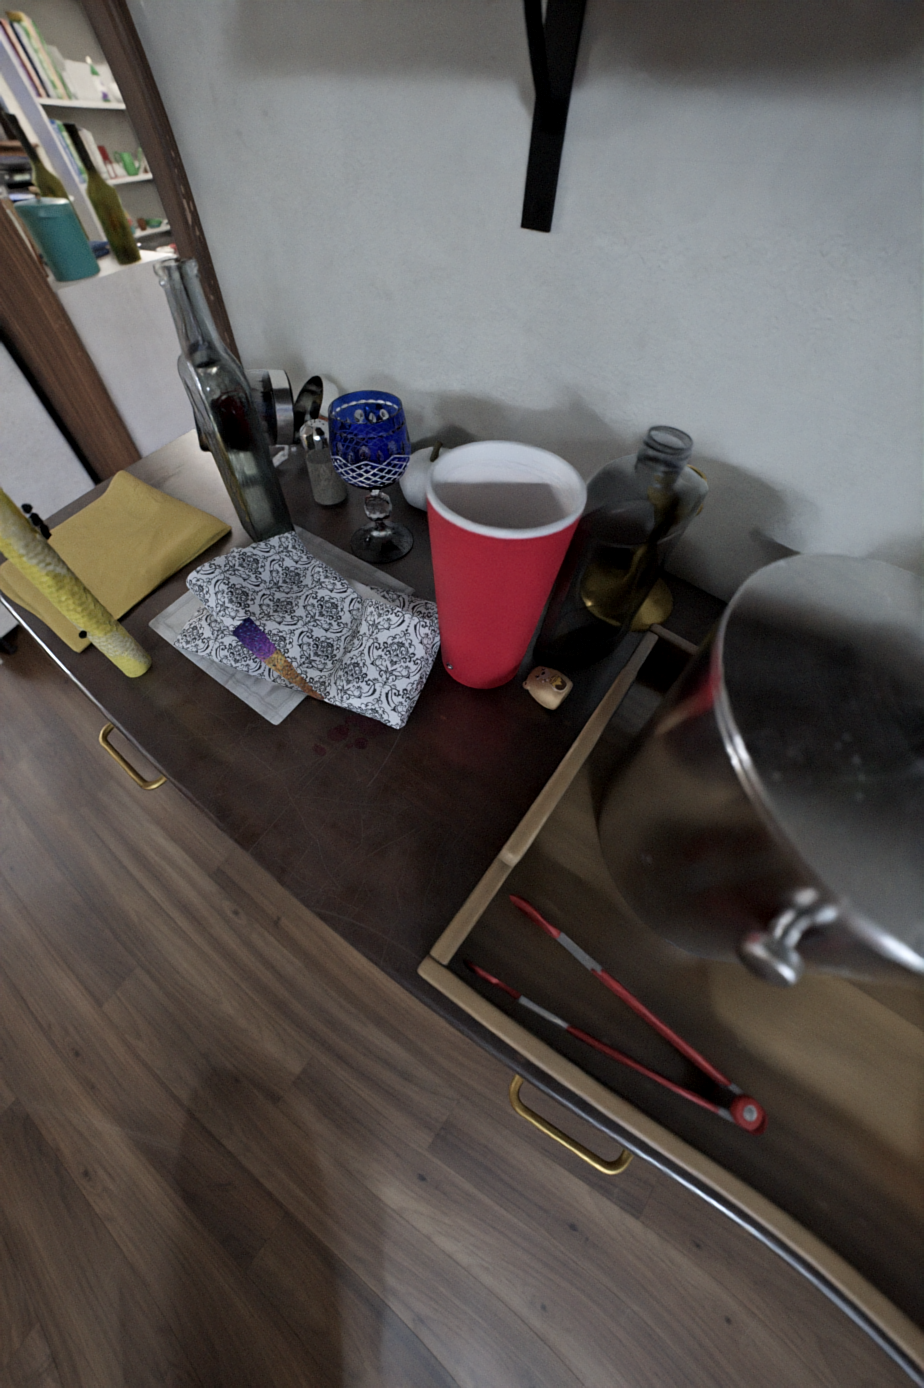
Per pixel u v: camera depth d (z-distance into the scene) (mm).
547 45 203
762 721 137
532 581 242
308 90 278
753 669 147
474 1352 635
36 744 1211
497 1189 760
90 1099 797
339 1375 619
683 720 175
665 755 190
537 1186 763
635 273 268
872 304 210
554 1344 641
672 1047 229
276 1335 637
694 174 212
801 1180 194
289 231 377
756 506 339
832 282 213
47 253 919
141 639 373
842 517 303
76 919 982
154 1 294
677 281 258
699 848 168
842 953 125
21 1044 836
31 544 234
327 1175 763
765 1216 165
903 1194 190
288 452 484
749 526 354
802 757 129
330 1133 802
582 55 202
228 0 268
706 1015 237
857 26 162
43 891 1008
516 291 321
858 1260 179
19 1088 794
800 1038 229
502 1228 725
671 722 189
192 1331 637
